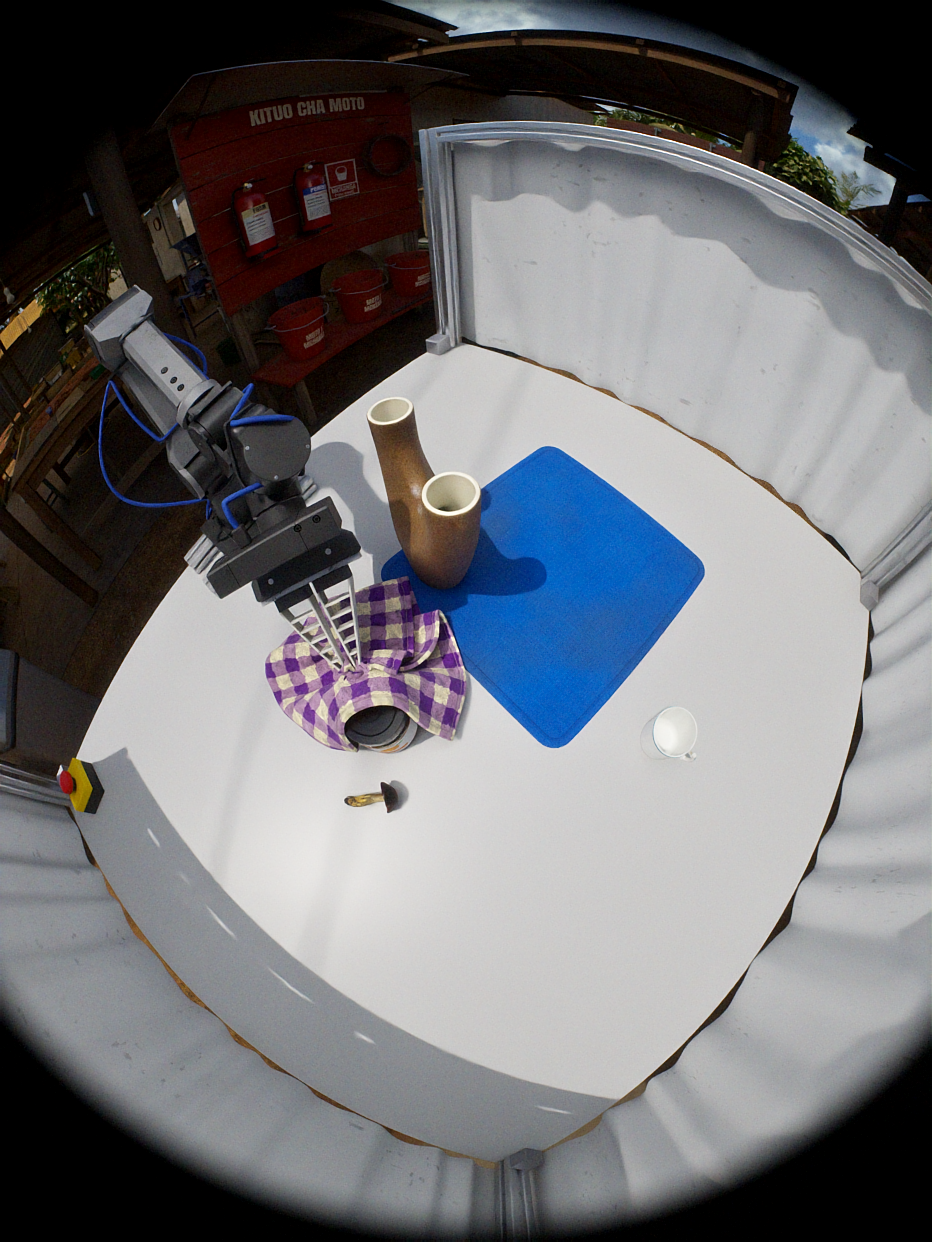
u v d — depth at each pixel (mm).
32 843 219
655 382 625
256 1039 248
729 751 436
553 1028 291
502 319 702
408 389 717
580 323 612
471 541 380
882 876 187
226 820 412
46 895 172
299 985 315
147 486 1730
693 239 324
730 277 343
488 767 447
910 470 315
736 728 447
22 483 785
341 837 412
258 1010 281
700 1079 155
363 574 549
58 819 324
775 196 146
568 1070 247
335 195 1034
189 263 2529
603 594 524
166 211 1520
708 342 474
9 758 558
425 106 1461
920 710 275
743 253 289
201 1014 239
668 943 336
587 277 507
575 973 331
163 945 303
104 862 348
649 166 235
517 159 320
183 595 548
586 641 499
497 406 685
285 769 444
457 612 519
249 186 618
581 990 318
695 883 369
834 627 496
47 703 785
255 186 685
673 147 166
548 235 460
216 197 596
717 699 465
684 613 515
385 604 508
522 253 523
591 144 222
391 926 366
